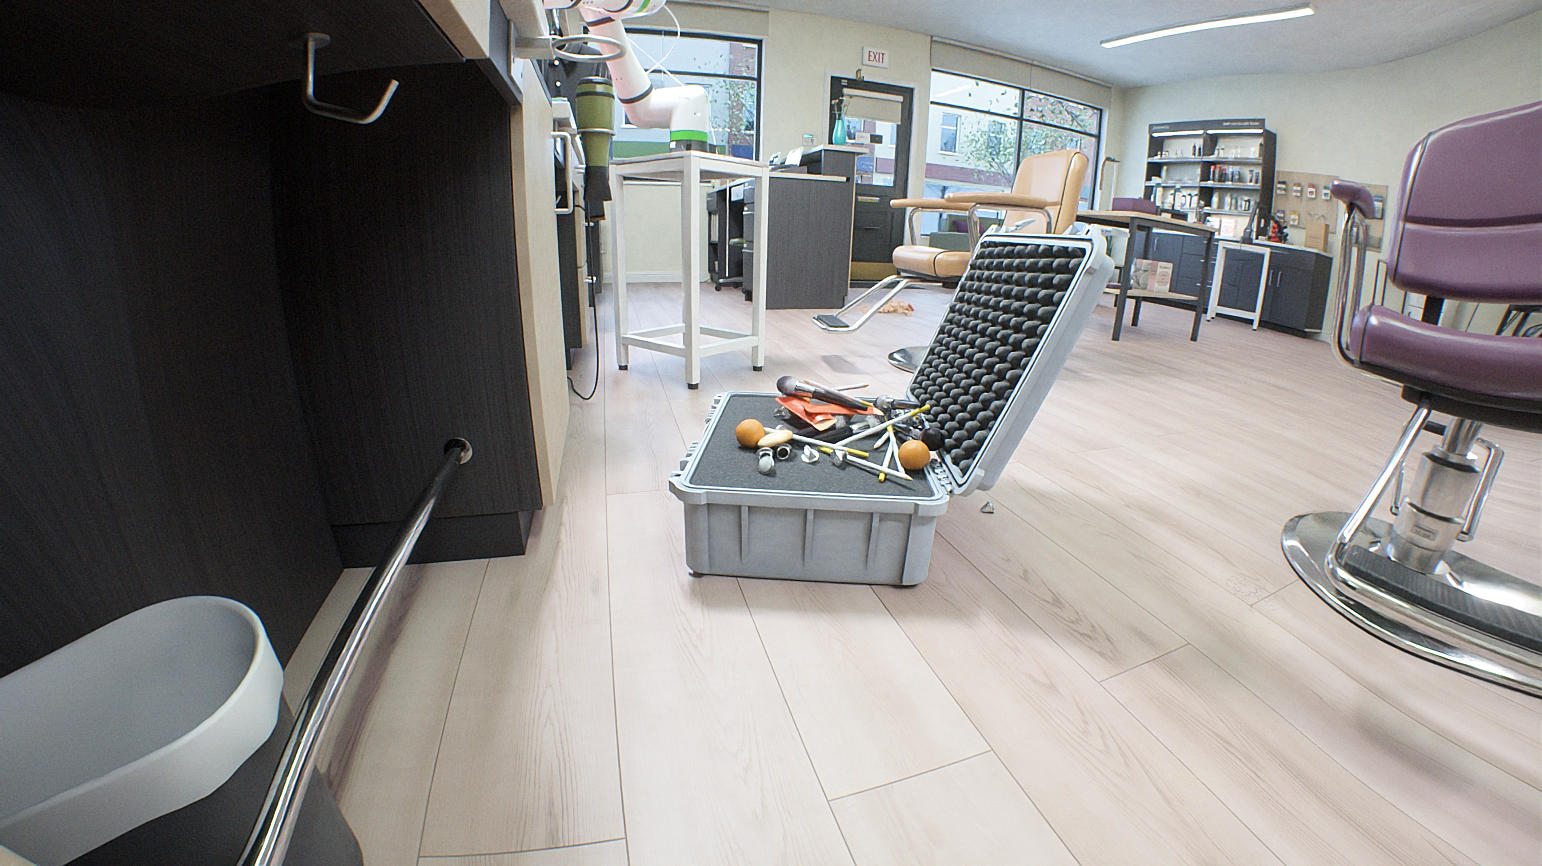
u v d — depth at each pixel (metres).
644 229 5.311
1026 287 0.854
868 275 6.147
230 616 0.340
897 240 6.110
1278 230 4.295
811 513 0.799
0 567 0.248
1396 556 0.729
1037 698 0.624
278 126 0.587
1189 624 0.735
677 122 1.770
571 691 0.624
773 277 3.691
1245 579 0.833
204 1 0.177
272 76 0.311
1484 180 0.706
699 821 0.476
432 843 0.417
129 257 0.349
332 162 0.630
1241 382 2.300
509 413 0.809
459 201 0.698
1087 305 0.687
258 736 0.273
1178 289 5.568
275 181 0.610
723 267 5.100
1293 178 4.342
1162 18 3.897
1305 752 0.469
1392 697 0.507
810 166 4.289
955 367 1.026
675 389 1.854
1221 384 2.235
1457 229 0.738
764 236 1.957
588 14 1.500
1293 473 1.276
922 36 5.411
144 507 0.369
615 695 0.623
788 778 0.526
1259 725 0.531
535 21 0.556
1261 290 4.207
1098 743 0.550
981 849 0.444
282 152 0.601
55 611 0.269
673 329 2.228
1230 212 4.953
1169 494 1.165
